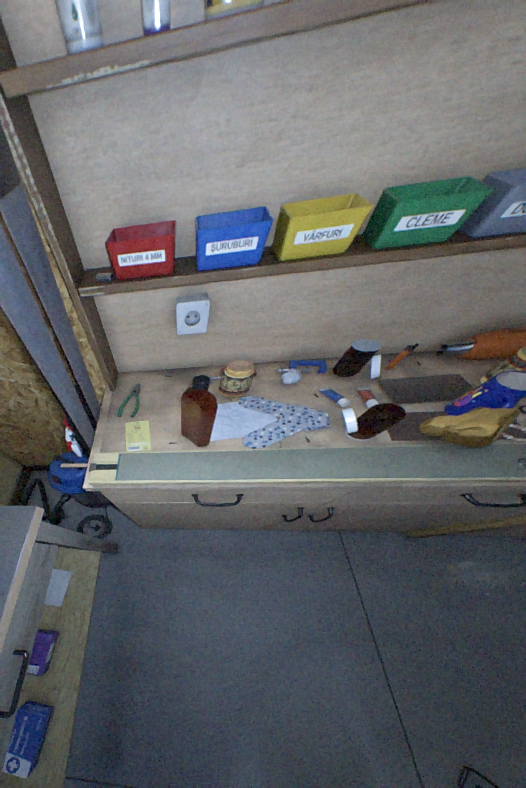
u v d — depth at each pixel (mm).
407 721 921
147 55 249
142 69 300
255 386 679
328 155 357
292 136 342
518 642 993
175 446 608
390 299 544
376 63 291
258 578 1223
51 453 1459
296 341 652
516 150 347
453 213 355
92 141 352
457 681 958
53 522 1469
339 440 561
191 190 395
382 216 380
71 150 361
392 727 918
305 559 1240
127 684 1075
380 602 1114
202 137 346
